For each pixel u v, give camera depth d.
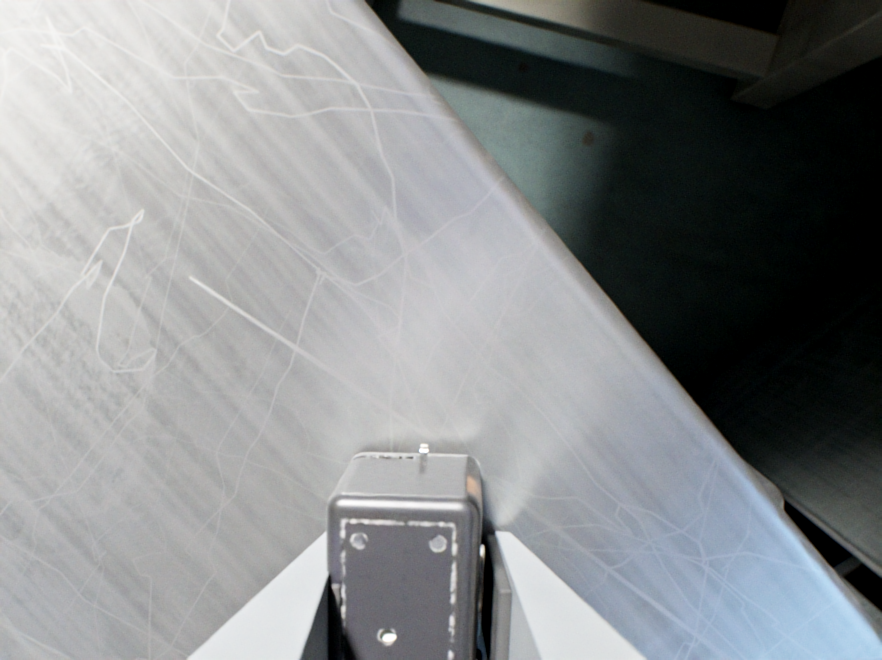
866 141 0.935
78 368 0.178
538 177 0.987
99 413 0.180
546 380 0.167
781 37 0.798
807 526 0.923
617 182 0.977
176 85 0.161
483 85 0.969
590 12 0.815
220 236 0.168
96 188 0.168
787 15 0.806
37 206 0.171
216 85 0.161
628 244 0.993
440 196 0.161
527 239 0.161
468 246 0.162
